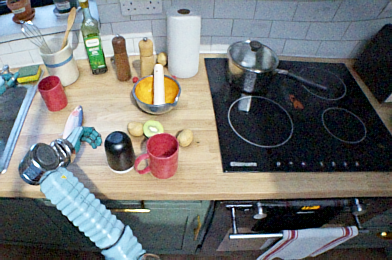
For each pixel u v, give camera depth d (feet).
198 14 2.464
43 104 3.125
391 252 4.155
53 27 3.088
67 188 1.711
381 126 2.355
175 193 2.310
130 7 2.829
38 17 3.302
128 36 3.200
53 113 3.016
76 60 3.520
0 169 2.677
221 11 2.779
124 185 2.410
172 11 2.541
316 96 2.673
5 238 4.656
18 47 3.385
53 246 4.628
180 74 3.026
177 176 2.391
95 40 2.860
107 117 2.869
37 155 1.647
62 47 2.980
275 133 2.476
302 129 2.461
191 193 2.290
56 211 3.205
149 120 2.774
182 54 2.786
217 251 3.729
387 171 2.097
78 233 3.855
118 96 3.022
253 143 2.448
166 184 2.363
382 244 3.764
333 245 2.745
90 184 2.459
